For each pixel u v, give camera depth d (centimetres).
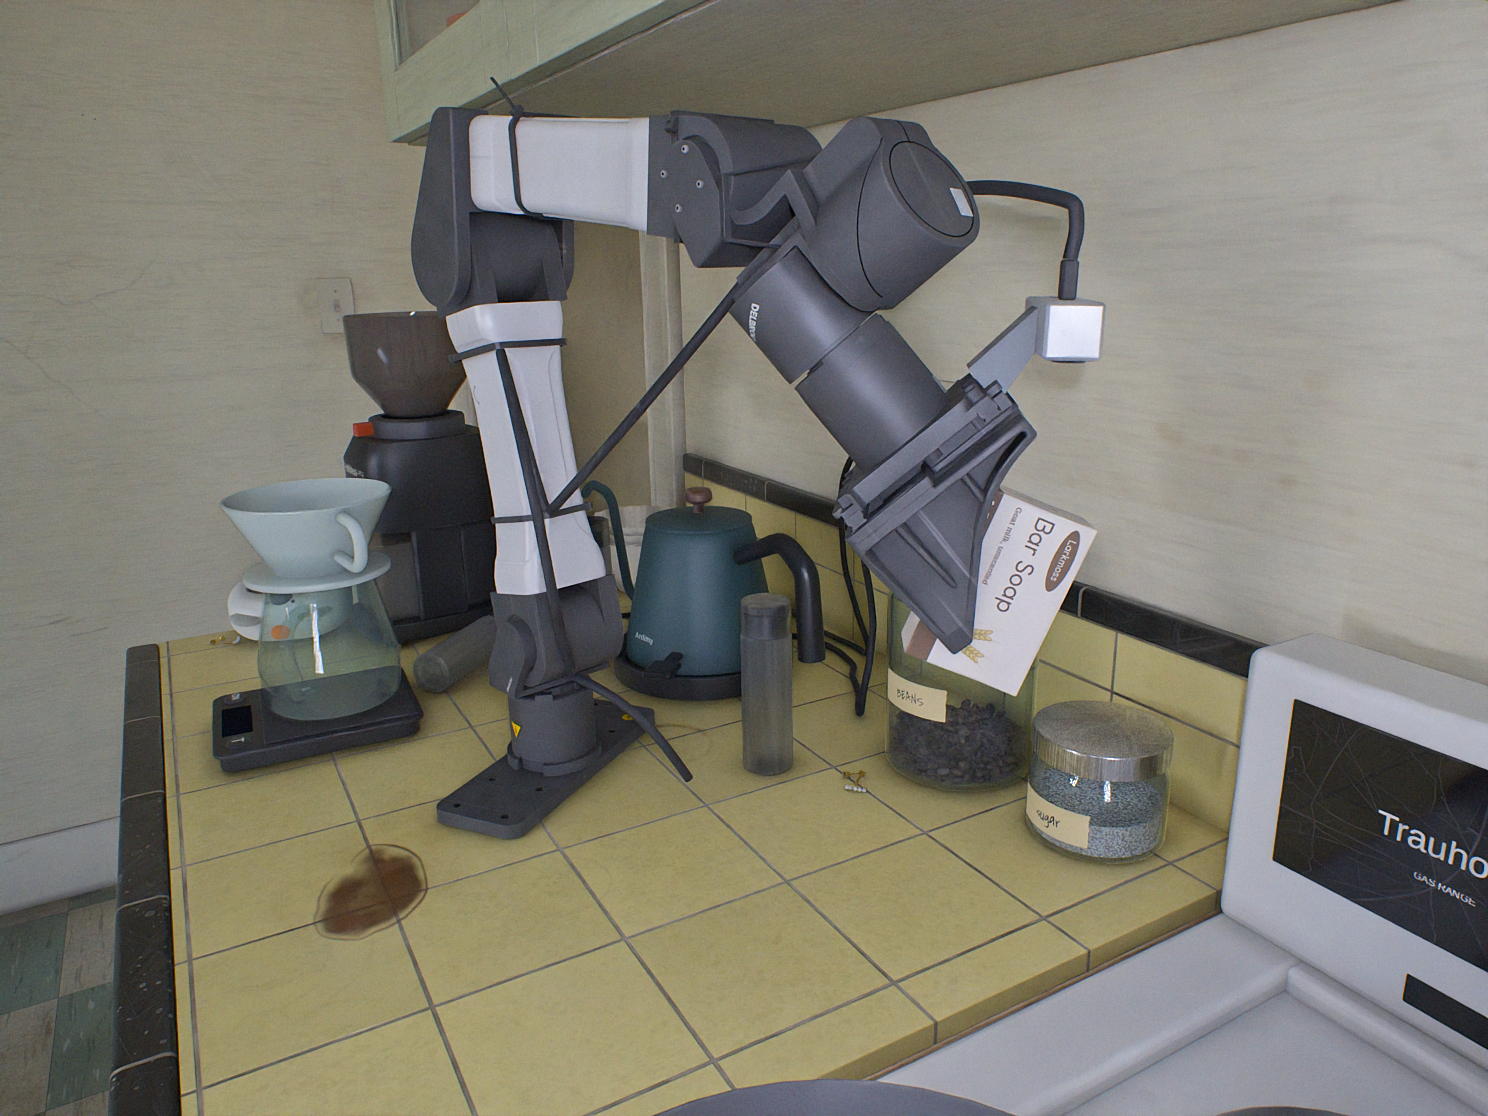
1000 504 50.5
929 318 88.4
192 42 197.5
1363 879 51.2
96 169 194.6
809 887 63.0
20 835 213.9
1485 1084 47.1
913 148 44.3
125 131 195.5
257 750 78.0
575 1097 47.5
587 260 245.3
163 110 197.7
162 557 215.1
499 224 67.7
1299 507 61.7
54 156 191.1
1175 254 66.5
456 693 92.5
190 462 213.7
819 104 84.1
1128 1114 47.5
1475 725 46.0
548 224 70.2
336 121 212.6
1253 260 61.9
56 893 218.1
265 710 84.4
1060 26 56.8
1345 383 58.2
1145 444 70.8
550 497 70.2
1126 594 74.3
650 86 73.8
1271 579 64.1
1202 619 69.0
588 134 56.4
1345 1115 46.8
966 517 49.9
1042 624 51.8
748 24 54.9
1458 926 47.5
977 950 57.0
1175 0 51.4
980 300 82.7
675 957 56.9
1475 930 46.9
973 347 84.2
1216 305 64.5
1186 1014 51.7
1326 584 61.0
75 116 191.3
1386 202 54.9
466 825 69.8
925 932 58.6
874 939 58.1
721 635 90.1
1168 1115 47.4
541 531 62.7
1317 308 59.0
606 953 57.4
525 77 70.4
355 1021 52.6
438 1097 47.7
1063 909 60.4
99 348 201.3
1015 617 51.8
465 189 64.4
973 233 44.5
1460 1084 47.7
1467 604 54.4
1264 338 62.0
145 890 63.8
